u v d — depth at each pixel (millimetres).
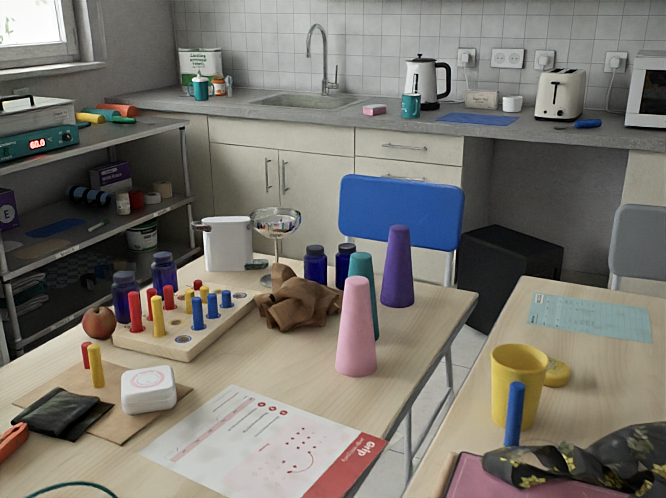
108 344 1280
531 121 2761
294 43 3554
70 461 960
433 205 1981
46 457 969
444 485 794
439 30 3202
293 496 890
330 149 3022
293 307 1322
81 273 3142
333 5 3392
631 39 2866
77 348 1266
